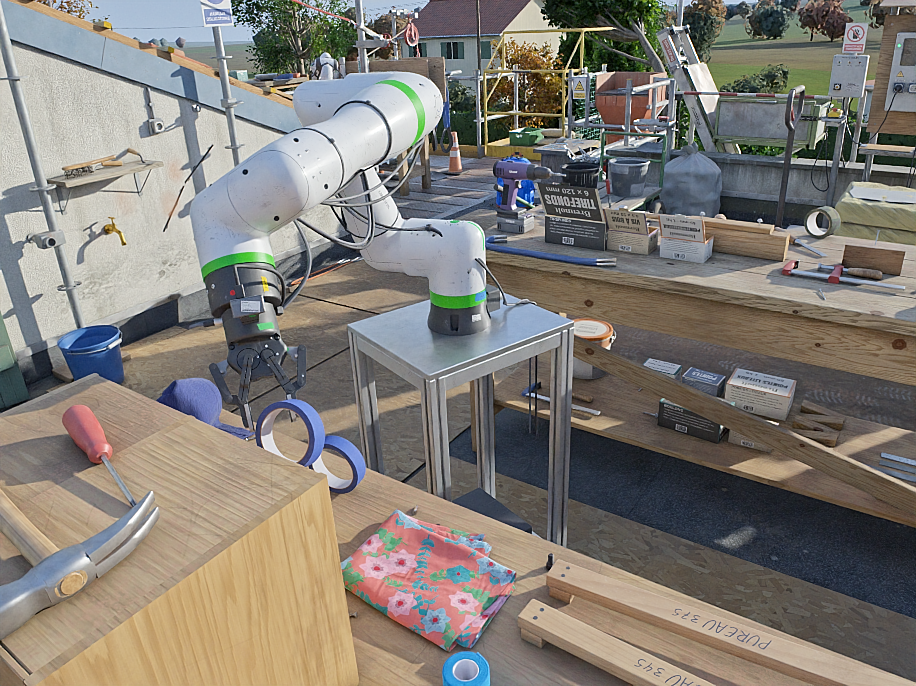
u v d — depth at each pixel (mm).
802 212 5332
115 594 541
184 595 559
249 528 611
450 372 1476
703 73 6023
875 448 2252
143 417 799
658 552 2164
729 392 2514
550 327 1637
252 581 622
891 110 4512
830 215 2244
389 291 4427
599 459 2658
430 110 1224
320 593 708
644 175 4944
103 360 3266
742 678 783
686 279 1993
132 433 767
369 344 1641
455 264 1553
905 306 1746
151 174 3782
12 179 3192
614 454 2684
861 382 3082
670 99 5500
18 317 3350
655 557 2144
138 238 3800
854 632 1831
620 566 2117
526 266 2264
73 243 3503
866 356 1789
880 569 2049
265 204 908
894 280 1918
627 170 4889
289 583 665
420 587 919
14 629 503
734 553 2154
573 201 2221
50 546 561
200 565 569
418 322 1700
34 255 3353
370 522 1073
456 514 1082
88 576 542
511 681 798
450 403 3086
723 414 2043
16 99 3003
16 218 3245
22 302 3351
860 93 4648
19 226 3265
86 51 3322
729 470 2204
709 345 3503
